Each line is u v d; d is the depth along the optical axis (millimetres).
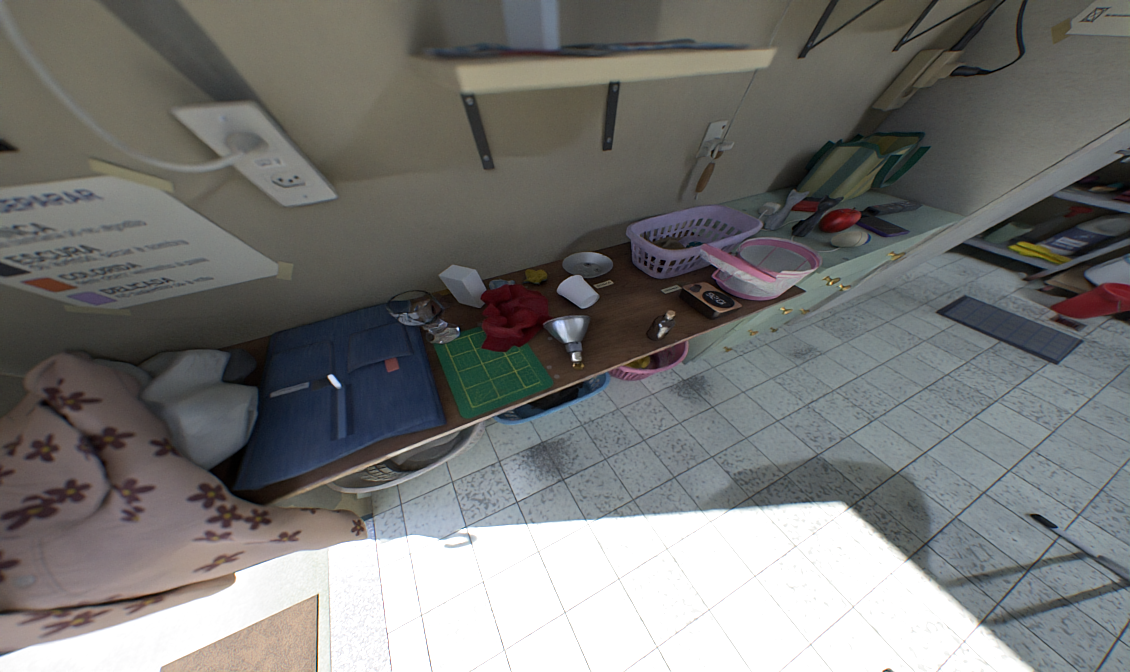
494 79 212
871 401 1160
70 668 704
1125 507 896
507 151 435
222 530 301
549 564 824
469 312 582
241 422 359
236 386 396
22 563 256
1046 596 761
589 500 934
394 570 821
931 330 1419
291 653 711
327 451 364
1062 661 684
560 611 757
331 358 466
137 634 741
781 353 1336
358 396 419
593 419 1127
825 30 473
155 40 237
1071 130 565
